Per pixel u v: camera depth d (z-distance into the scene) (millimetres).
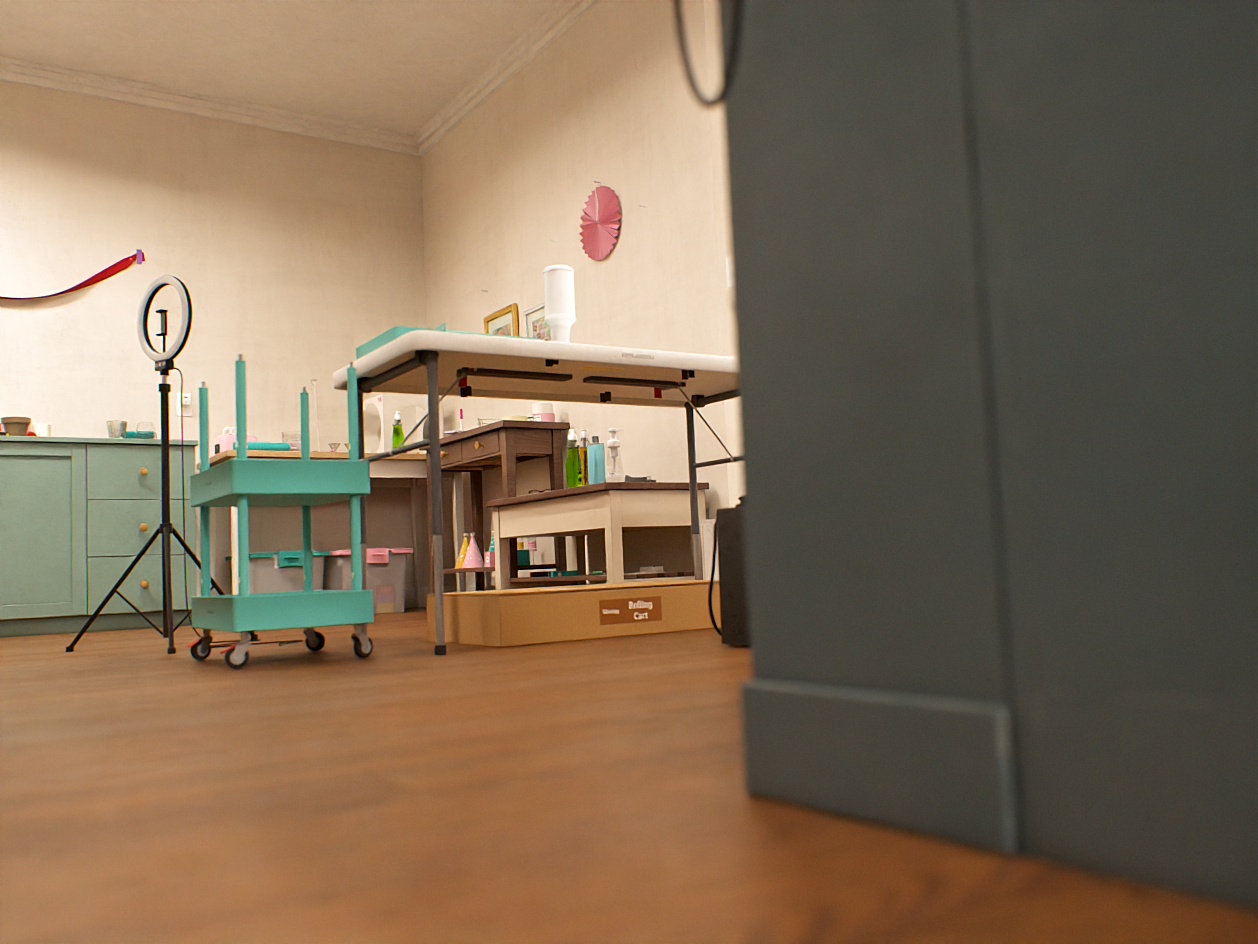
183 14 4615
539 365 2848
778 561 847
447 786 953
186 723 1456
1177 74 580
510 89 5161
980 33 689
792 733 821
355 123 5804
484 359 2734
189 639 3595
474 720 1364
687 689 1594
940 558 713
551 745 1148
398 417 5361
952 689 704
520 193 5068
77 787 1025
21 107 4993
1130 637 601
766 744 846
